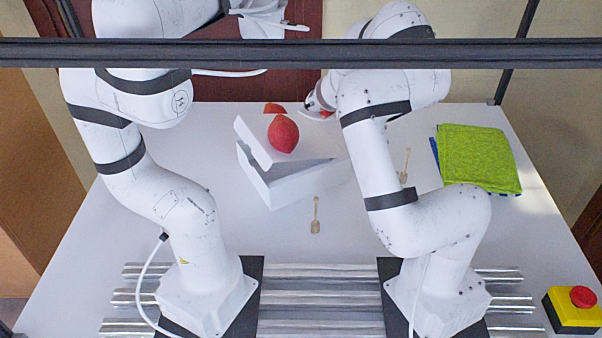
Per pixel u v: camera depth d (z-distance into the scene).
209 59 0.370
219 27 1.348
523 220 0.968
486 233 0.941
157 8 0.412
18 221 1.429
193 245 0.626
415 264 0.739
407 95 0.580
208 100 1.539
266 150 0.925
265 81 1.481
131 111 0.465
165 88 0.453
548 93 1.476
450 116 1.264
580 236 1.772
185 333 0.740
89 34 1.372
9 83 1.386
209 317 0.697
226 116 1.274
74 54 0.365
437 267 0.665
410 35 0.594
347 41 0.367
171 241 0.646
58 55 0.371
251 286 0.801
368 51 0.358
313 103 0.900
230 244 0.924
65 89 0.508
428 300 0.700
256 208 1.001
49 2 1.283
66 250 0.917
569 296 0.768
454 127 1.200
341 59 0.368
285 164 1.113
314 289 0.841
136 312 0.809
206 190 0.618
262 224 0.965
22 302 1.729
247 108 1.304
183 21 0.445
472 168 1.053
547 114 1.537
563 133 1.595
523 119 1.553
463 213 0.576
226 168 1.104
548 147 1.642
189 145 1.174
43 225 1.559
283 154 0.930
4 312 1.698
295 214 0.986
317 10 1.274
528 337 0.737
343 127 0.590
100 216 0.987
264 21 0.580
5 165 1.368
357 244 0.921
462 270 0.666
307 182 0.992
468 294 0.707
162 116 0.468
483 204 0.588
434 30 1.325
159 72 0.445
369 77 0.566
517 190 0.986
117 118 0.519
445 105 1.307
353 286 0.846
